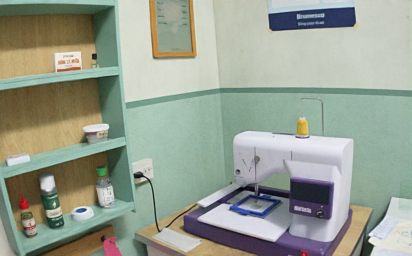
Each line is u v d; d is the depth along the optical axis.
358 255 1.116
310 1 1.188
